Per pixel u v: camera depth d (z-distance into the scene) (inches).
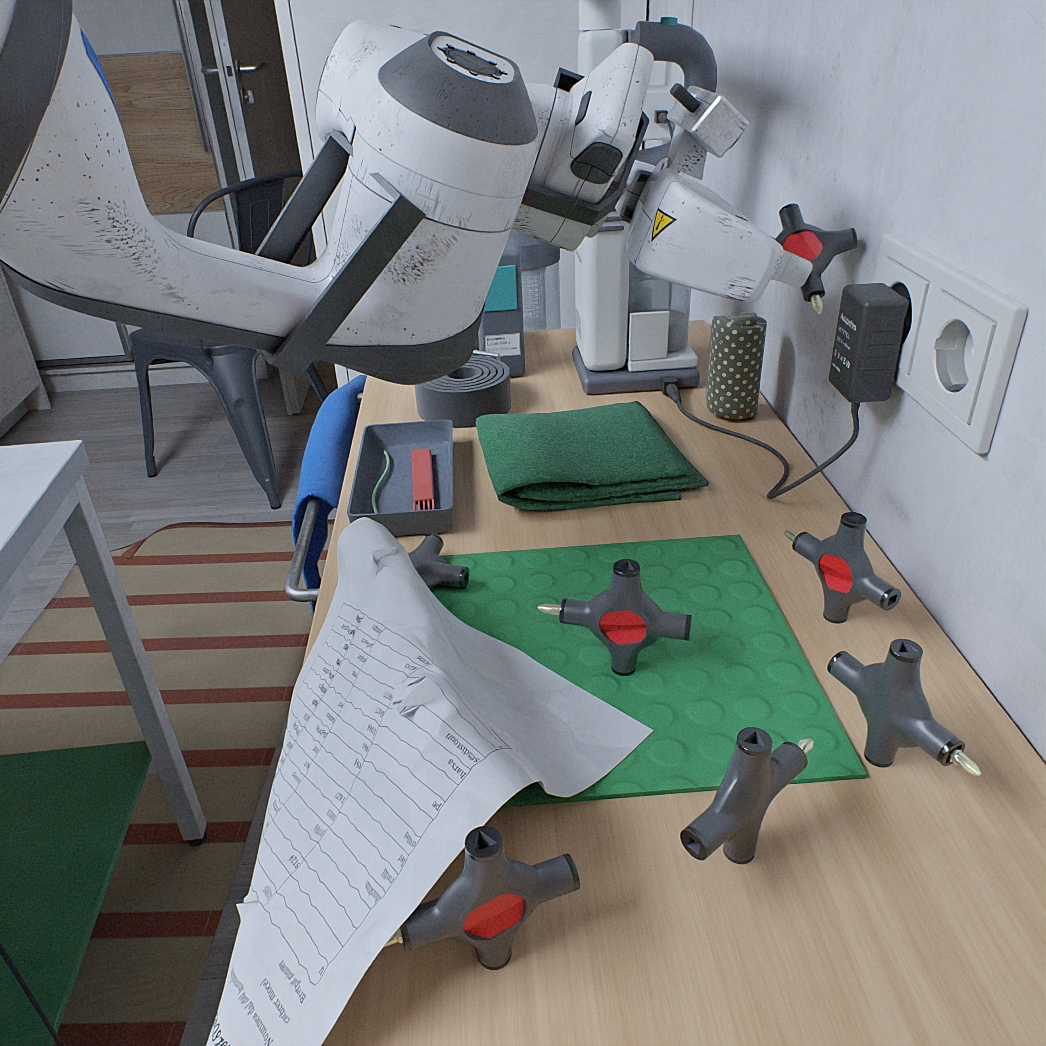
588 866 14.91
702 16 36.30
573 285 53.50
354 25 19.42
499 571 22.37
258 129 103.48
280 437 110.22
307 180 18.68
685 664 19.02
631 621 17.91
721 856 14.97
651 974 13.24
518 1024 12.69
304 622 77.06
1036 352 16.14
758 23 29.68
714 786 16.13
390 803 13.99
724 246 18.98
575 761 16.64
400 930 12.32
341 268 17.12
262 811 59.45
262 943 13.70
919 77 19.56
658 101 39.95
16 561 35.65
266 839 15.60
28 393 115.64
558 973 13.32
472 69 16.96
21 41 11.67
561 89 20.81
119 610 46.67
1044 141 15.51
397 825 13.65
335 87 19.06
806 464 26.78
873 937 13.59
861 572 18.93
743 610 20.55
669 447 26.39
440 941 13.86
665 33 27.02
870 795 15.93
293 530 29.57
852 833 15.25
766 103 29.44
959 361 19.14
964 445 18.78
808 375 27.40
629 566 17.68
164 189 113.79
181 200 114.64
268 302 17.22
